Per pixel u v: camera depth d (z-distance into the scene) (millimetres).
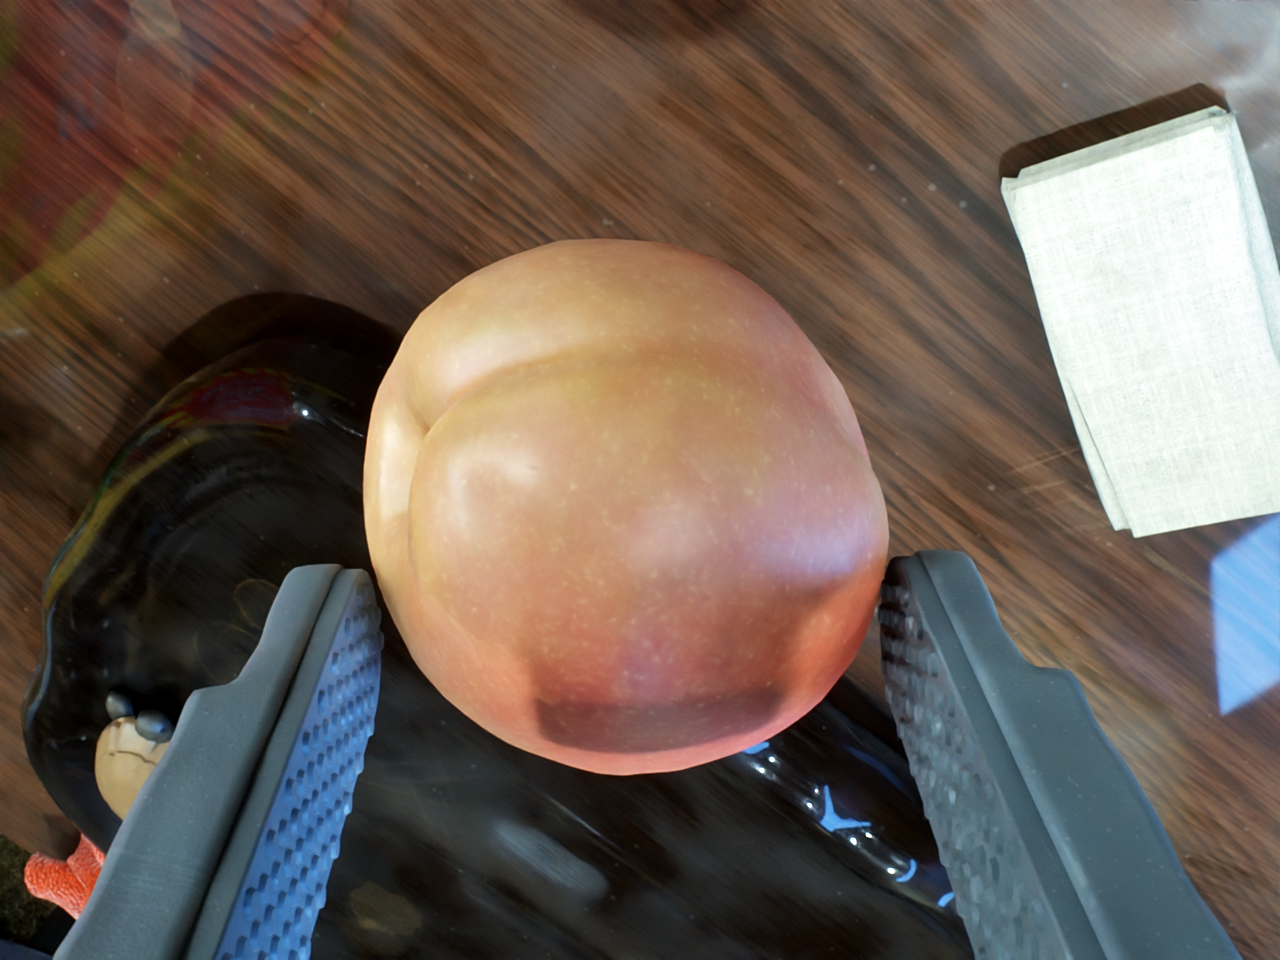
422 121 410
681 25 365
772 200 385
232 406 434
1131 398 356
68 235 488
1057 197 334
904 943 486
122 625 540
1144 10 324
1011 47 339
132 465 464
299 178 438
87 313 508
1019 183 346
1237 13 318
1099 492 385
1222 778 449
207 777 136
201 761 139
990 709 145
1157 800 464
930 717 160
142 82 438
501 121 401
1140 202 325
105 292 498
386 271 448
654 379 157
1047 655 445
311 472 436
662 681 158
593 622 154
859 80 357
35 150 470
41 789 730
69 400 540
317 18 402
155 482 463
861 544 167
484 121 403
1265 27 317
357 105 415
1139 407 357
